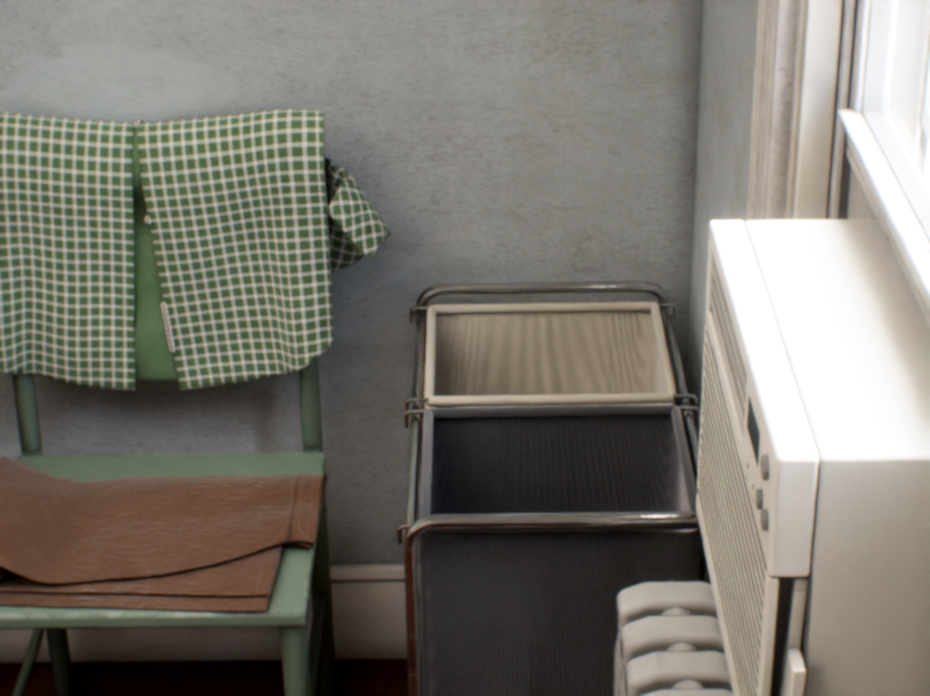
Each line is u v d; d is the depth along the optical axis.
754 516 1.428
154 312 2.621
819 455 1.324
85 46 2.571
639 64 2.583
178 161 2.517
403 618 2.980
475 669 2.264
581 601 2.221
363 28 2.560
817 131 1.816
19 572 2.378
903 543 1.349
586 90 2.600
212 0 2.542
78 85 2.596
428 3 2.544
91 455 2.703
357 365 2.793
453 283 2.680
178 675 2.986
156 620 2.362
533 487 2.473
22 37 2.565
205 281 2.598
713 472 1.683
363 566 2.946
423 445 2.331
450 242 2.703
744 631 1.492
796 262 1.599
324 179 2.519
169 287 2.599
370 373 2.799
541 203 2.676
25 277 2.589
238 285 2.605
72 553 2.449
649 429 2.427
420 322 2.644
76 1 2.542
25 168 2.519
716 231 1.658
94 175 2.524
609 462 2.452
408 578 2.174
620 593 2.106
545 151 2.640
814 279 1.569
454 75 2.590
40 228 2.556
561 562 2.194
